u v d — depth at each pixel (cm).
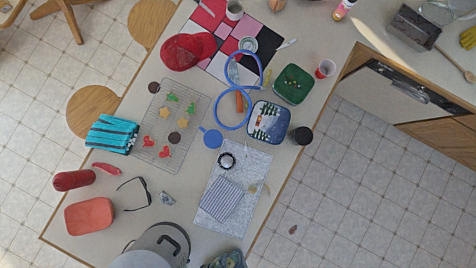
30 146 207.5
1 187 204.0
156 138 121.8
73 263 201.6
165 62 124.9
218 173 121.2
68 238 116.5
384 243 212.5
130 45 217.6
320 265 209.0
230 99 124.7
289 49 127.9
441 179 218.8
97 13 218.7
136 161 120.5
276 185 122.2
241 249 119.2
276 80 119.6
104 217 110.9
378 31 130.5
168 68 124.7
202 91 124.5
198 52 119.1
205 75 125.1
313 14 129.9
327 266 209.1
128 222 118.2
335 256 210.0
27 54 213.5
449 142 183.2
